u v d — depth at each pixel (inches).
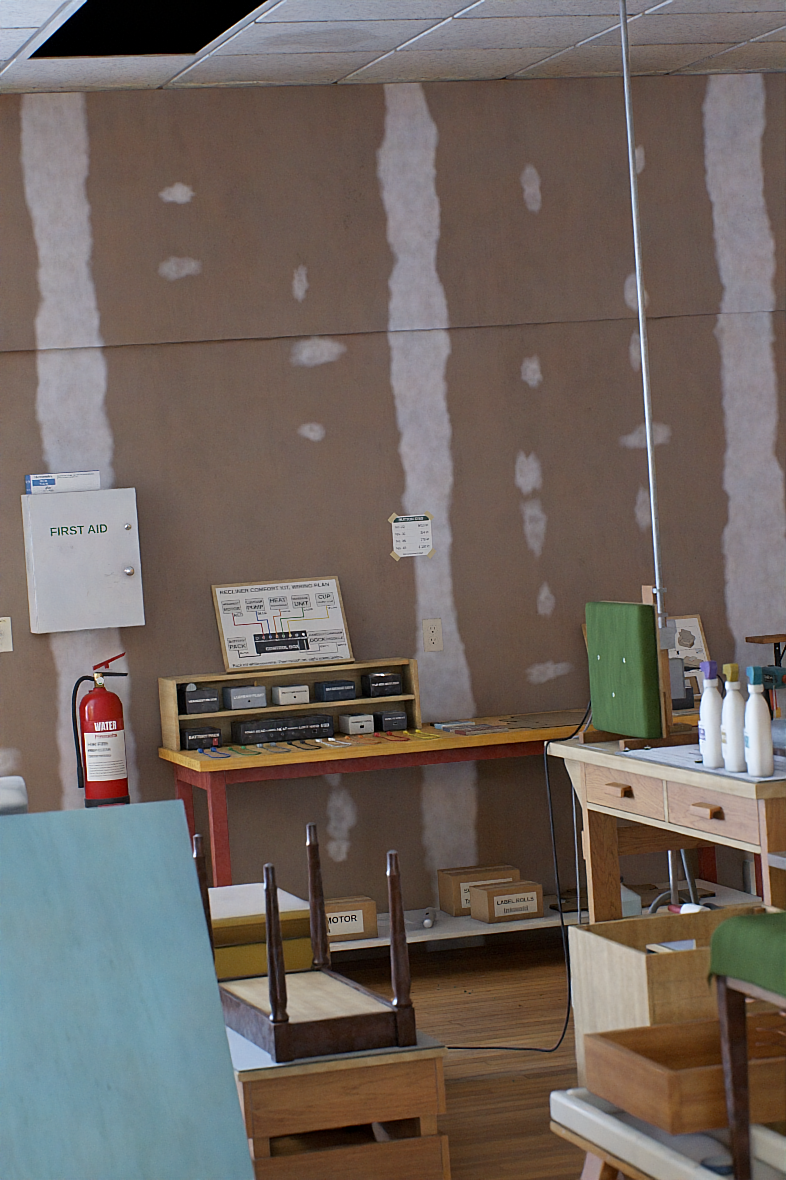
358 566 396.92
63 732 386.04
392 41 358.76
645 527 408.45
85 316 384.64
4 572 383.46
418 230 397.18
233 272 390.10
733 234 410.06
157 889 243.12
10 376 383.21
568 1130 228.24
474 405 401.11
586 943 255.06
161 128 387.01
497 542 402.41
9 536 383.56
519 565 403.36
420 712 389.47
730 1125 207.72
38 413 384.33
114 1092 233.35
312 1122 262.67
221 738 381.53
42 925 239.29
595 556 406.45
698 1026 232.94
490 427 401.82
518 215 401.14
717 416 411.16
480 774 402.34
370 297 395.47
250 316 390.86
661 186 406.91
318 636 389.83
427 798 400.27
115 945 239.79
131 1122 232.39
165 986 238.87
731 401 411.71
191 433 390.11
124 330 386.13
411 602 399.11
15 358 383.35
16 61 354.40
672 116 407.18
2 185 381.27
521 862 404.24
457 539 400.78
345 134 394.07
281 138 391.60
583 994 256.83
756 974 200.51
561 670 405.36
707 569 411.17
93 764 381.07
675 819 292.91
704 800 285.09
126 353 387.46
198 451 390.42
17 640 384.11
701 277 408.83
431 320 397.93
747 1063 207.02
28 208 382.28
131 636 388.35
